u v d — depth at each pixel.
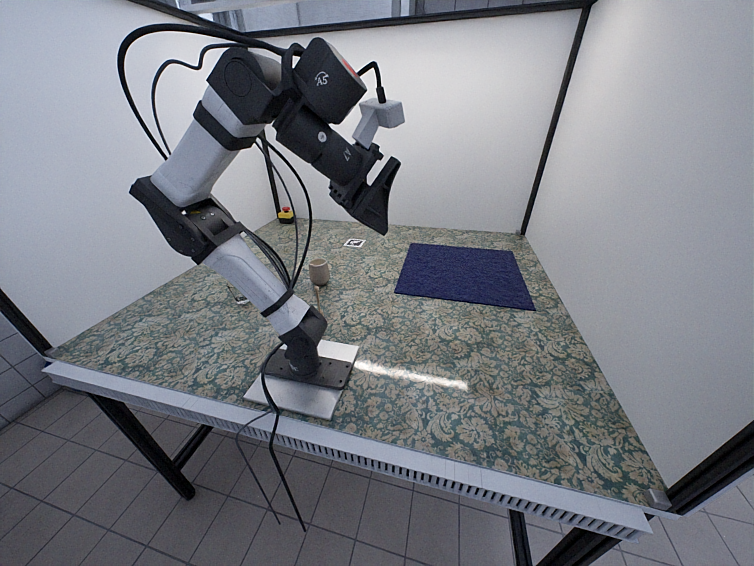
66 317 0.708
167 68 0.880
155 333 0.734
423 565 0.950
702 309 0.394
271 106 0.317
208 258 0.450
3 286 0.599
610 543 0.490
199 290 0.914
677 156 0.469
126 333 0.736
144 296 0.889
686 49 0.477
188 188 0.396
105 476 1.203
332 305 0.829
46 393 1.545
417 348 0.671
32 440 1.345
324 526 1.044
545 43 0.944
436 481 0.455
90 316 0.757
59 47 0.640
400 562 0.957
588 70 0.833
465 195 1.264
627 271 0.558
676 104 0.484
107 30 0.722
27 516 1.086
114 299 0.810
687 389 0.402
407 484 1.158
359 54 1.089
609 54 0.725
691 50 0.466
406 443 0.478
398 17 0.989
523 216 1.250
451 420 0.512
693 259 0.417
